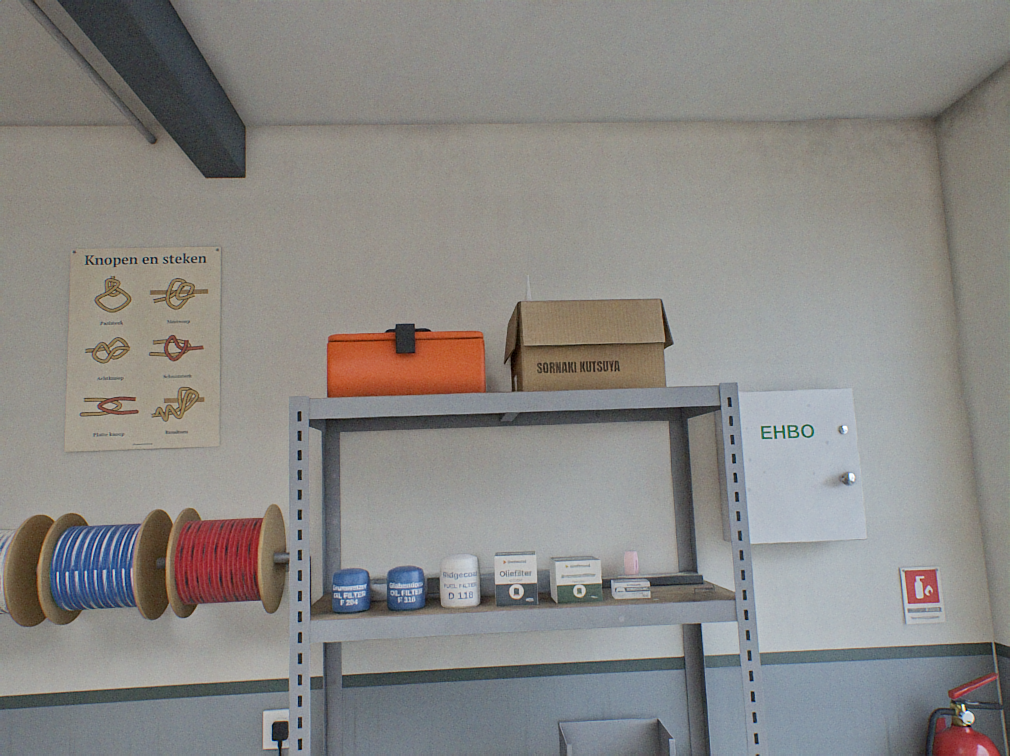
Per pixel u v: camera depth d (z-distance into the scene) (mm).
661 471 1964
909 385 2031
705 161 2079
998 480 1922
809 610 1941
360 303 1975
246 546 1656
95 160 1983
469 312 1989
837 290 2054
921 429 2018
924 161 2115
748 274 2045
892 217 2089
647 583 1598
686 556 1936
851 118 2114
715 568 1941
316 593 1877
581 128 2071
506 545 1918
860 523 1843
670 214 2054
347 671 1858
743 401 1865
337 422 1927
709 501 1962
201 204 1984
